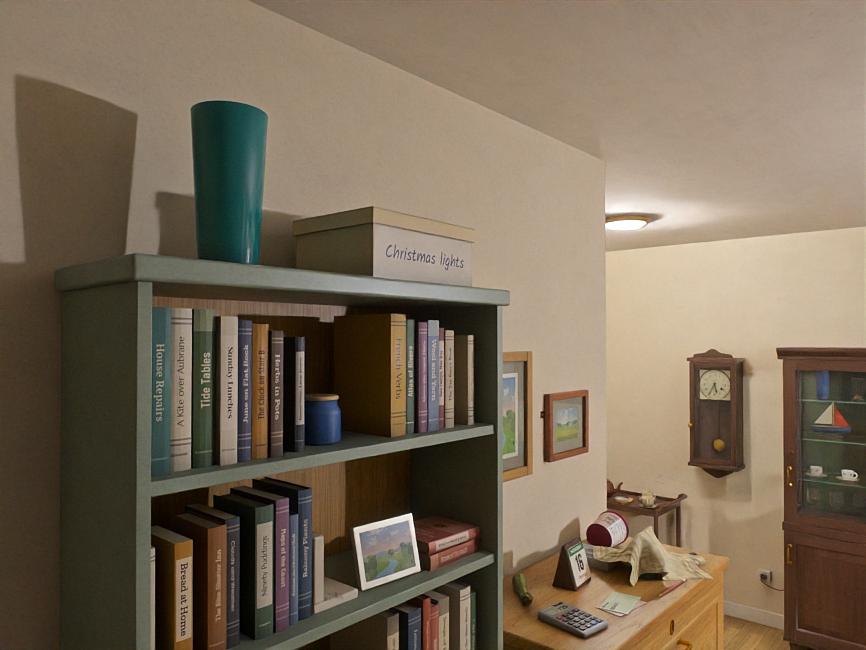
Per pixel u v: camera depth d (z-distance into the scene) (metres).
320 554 1.089
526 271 2.003
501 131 1.911
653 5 1.283
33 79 0.979
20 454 0.960
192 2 1.177
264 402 1.000
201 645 0.936
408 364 1.256
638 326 4.713
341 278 1.048
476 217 1.814
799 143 2.184
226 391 0.945
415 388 1.275
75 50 1.024
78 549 0.933
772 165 2.462
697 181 2.716
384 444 1.147
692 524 4.431
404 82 1.599
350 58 1.466
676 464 4.512
